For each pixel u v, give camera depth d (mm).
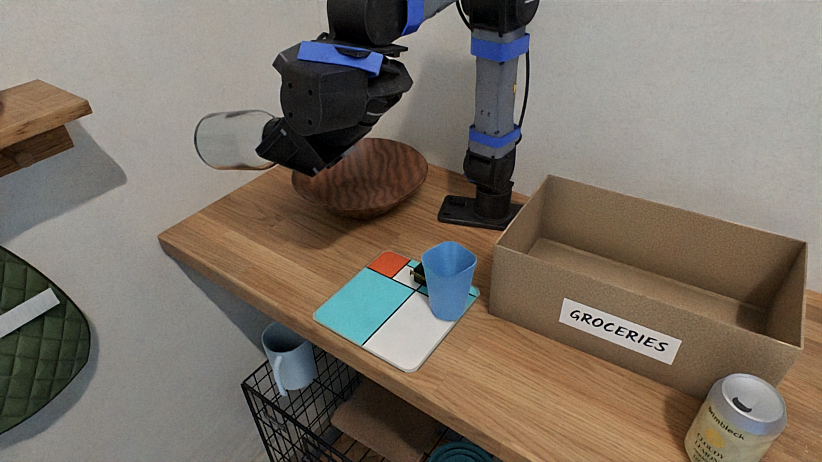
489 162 817
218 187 1007
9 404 751
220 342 1160
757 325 706
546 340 705
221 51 910
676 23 688
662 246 757
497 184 831
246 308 1190
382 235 901
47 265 795
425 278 711
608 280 786
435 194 996
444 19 894
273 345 1149
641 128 789
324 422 1634
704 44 682
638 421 605
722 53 675
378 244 882
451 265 738
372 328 730
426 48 948
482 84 747
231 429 1299
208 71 903
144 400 1041
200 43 873
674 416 608
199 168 957
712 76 696
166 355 1047
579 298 638
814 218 712
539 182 953
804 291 581
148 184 885
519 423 609
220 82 930
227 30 905
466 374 666
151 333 998
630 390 638
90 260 848
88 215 820
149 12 788
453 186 1015
